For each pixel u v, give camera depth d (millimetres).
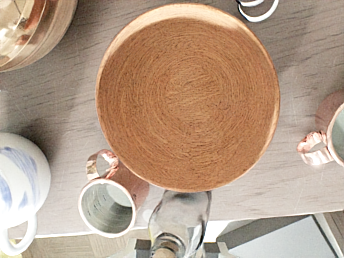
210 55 208
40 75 259
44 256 1410
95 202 251
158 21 184
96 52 242
